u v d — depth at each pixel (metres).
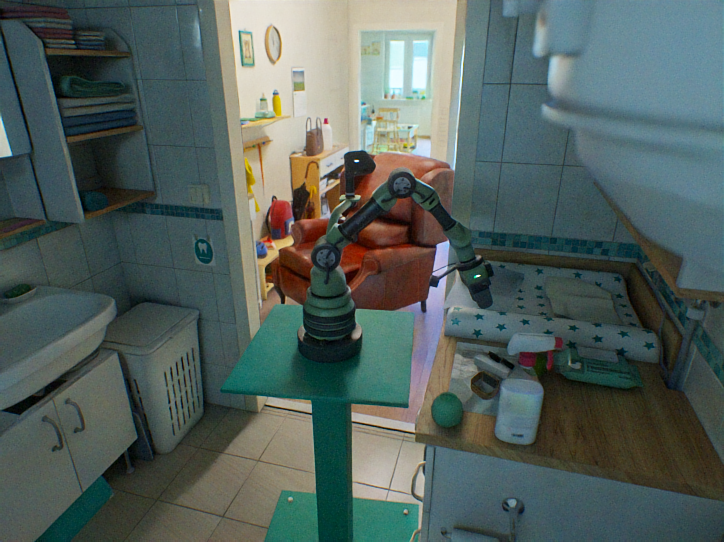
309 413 2.436
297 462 2.130
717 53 0.219
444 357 1.293
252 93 3.611
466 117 1.630
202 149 1.939
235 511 1.895
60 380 1.702
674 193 0.279
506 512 1.038
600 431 1.032
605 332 1.284
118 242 2.243
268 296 3.657
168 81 1.864
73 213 1.701
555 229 1.692
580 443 0.999
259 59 3.658
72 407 1.682
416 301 3.275
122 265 2.292
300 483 2.023
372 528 1.813
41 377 1.441
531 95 1.549
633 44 0.257
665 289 1.370
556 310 1.420
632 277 1.619
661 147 0.274
